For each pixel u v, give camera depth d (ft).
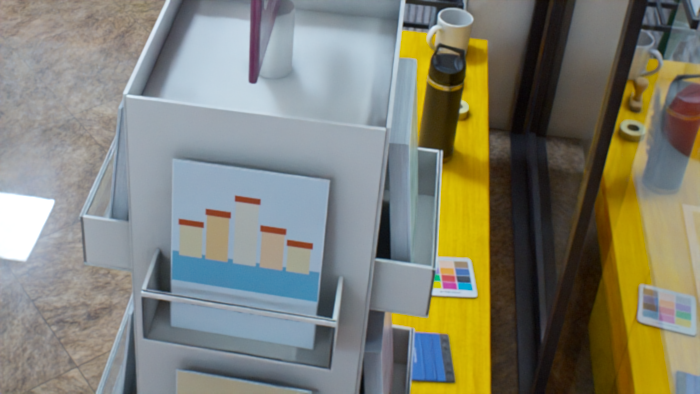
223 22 2.863
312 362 2.595
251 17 2.229
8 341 7.923
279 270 2.540
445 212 6.925
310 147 2.417
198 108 2.421
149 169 2.548
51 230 8.892
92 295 8.303
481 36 8.980
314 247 2.491
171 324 2.679
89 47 11.134
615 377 6.416
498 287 7.878
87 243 2.824
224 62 2.709
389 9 2.869
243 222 2.500
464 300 6.303
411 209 2.674
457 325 6.145
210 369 2.888
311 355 2.612
